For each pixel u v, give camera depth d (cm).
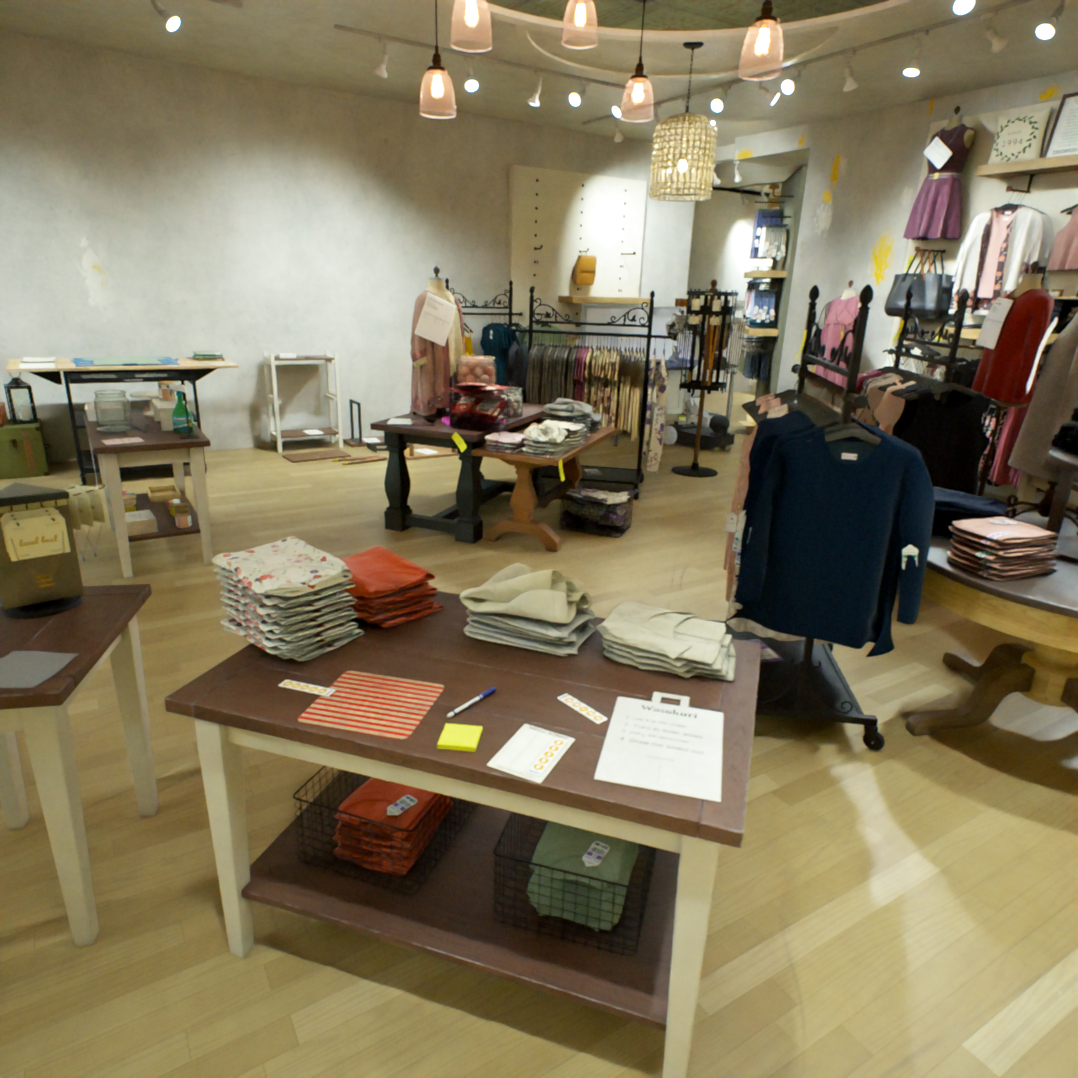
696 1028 174.3
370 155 719.7
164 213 646.2
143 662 326.8
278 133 674.2
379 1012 175.4
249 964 186.6
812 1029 175.3
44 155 595.2
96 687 306.5
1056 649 284.3
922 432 394.7
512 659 183.9
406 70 613.3
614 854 182.5
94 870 214.2
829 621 255.9
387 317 772.0
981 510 283.4
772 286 1016.3
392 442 490.3
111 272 638.4
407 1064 164.4
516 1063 165.2
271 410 727.8
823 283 768.0
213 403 708.3
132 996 178.1
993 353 450.1
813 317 300.8
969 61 550.6
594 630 198.9
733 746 152.1
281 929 196.5
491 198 794.8
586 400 594.0
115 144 616.1
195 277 671.5
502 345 782.6
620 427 596.6
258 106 660.6
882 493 237.6
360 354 768.1
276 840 198.7
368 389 782.8
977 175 603.6
